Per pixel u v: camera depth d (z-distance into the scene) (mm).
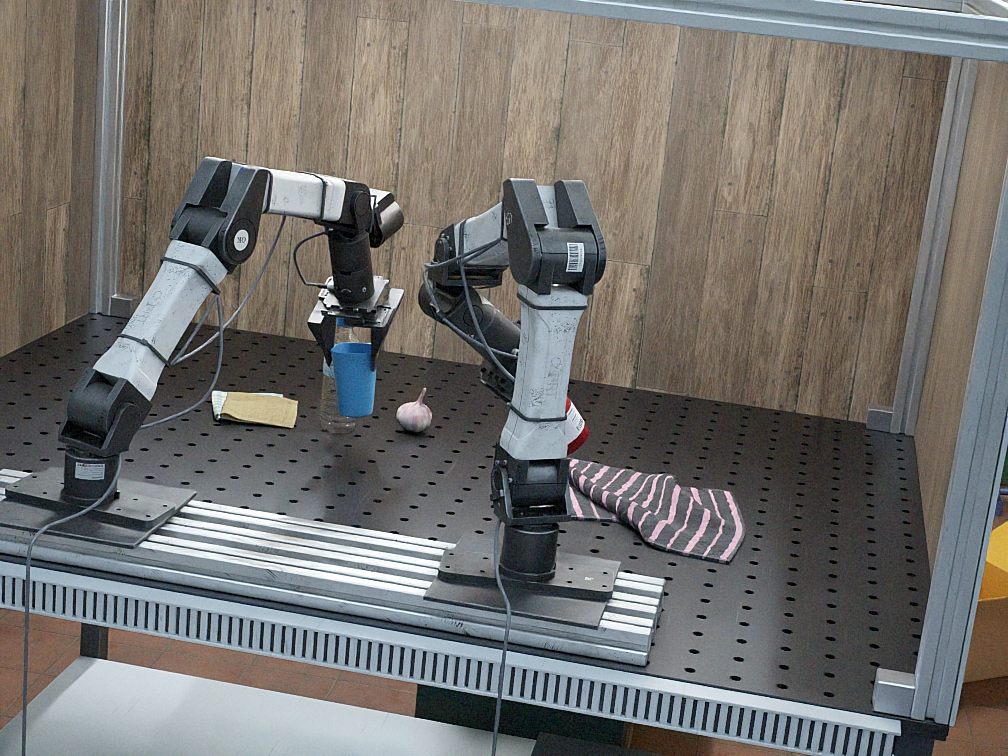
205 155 3005
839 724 1801
